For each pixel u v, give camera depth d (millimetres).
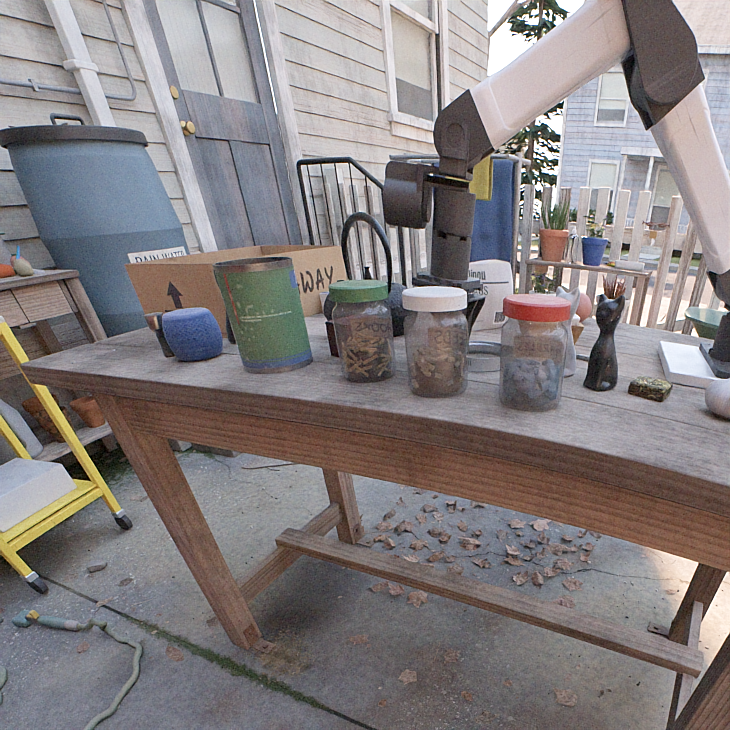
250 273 491
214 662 1241
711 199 481
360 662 1263
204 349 627
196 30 1877
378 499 1839
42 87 1446
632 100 452
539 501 566
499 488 574
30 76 1425
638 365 661
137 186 1478
